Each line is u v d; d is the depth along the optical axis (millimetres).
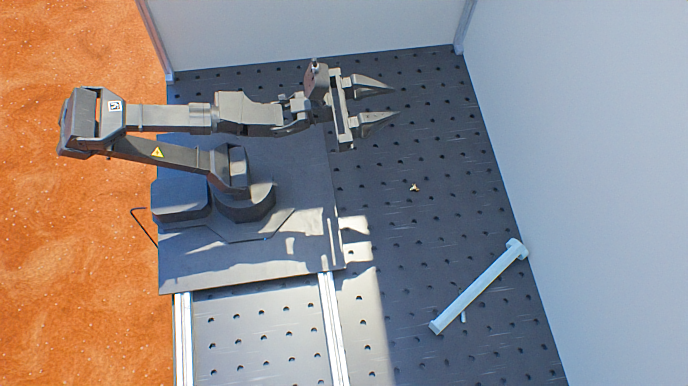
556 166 1023
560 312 1083
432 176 1280
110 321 1804
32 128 2108
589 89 885
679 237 725
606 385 950
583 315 996
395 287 1160
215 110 899
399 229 1218
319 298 1143
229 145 1083
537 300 1160
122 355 1759
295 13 1268
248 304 1132
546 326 1137
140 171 2047
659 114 732
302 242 1157
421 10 1326
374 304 1142
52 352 1755
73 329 1789
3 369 1728
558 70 973
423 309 1142
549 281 1112
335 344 1079
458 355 1104
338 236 1166
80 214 1963
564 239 1029
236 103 919
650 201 772
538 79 1050
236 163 1073
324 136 1315
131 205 1986
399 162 1306
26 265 1875
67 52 2270
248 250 1144
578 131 933
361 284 1160
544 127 1050
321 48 1389
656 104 736
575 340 1038
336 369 1053
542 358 1108
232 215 1125
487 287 1168
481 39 1304
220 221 1160
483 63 1311
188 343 1063
